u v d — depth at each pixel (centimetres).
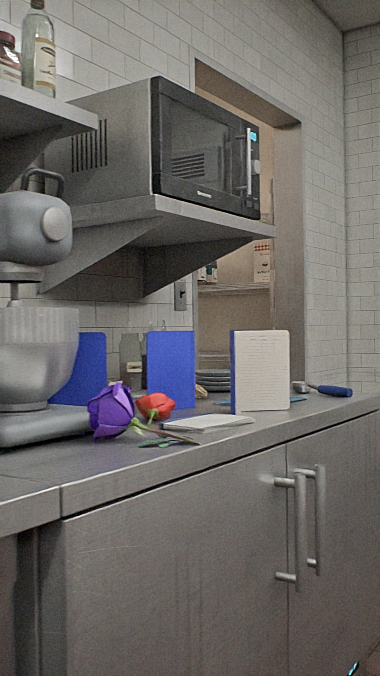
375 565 172.7
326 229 343.3
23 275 108.9
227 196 175.9
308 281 323.8
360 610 163.1
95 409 105.4
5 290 167.1
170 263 207.1
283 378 145.3
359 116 360.8
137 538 89.6
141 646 90.2
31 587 81.5
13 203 104.0
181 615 98.3
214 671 106.0
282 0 301.5
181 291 231.3
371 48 356.3
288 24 306.7
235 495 111.8
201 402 162.9
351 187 364.2
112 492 85.4
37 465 89.4
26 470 86.3
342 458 153.2
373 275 358.1
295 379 322.2
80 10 190.3
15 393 105.8
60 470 86.0
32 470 86.2
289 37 307.5
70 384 134.4
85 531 81.1
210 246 198.6
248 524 115.6
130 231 159.6
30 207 104.3
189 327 236.5
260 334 144.2
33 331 103.7
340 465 152.1
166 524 95.2
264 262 370.8
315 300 330.9
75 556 79.6
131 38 209.8
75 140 166.3
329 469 146.6
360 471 163.3
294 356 322.2
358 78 360.7
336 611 149.8
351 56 362.7
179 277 205.2
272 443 123.4
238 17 267.4
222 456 108.3
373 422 171.7
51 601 79.9
